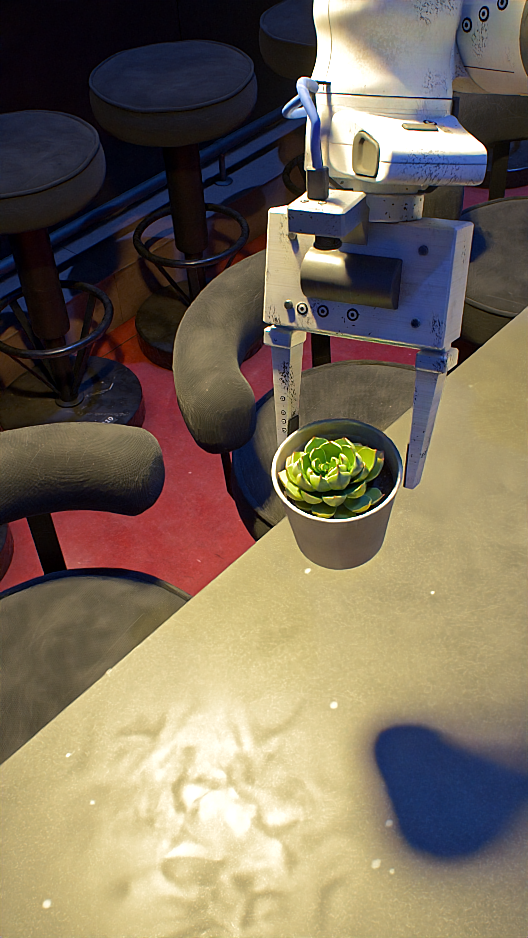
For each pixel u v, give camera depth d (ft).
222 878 2.455
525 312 4.052
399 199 1.996
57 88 9.136
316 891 2.420
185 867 2.480
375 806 2.565
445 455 3.480
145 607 4.036
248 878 2.452
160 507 8.061
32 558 7.744
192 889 2.441
